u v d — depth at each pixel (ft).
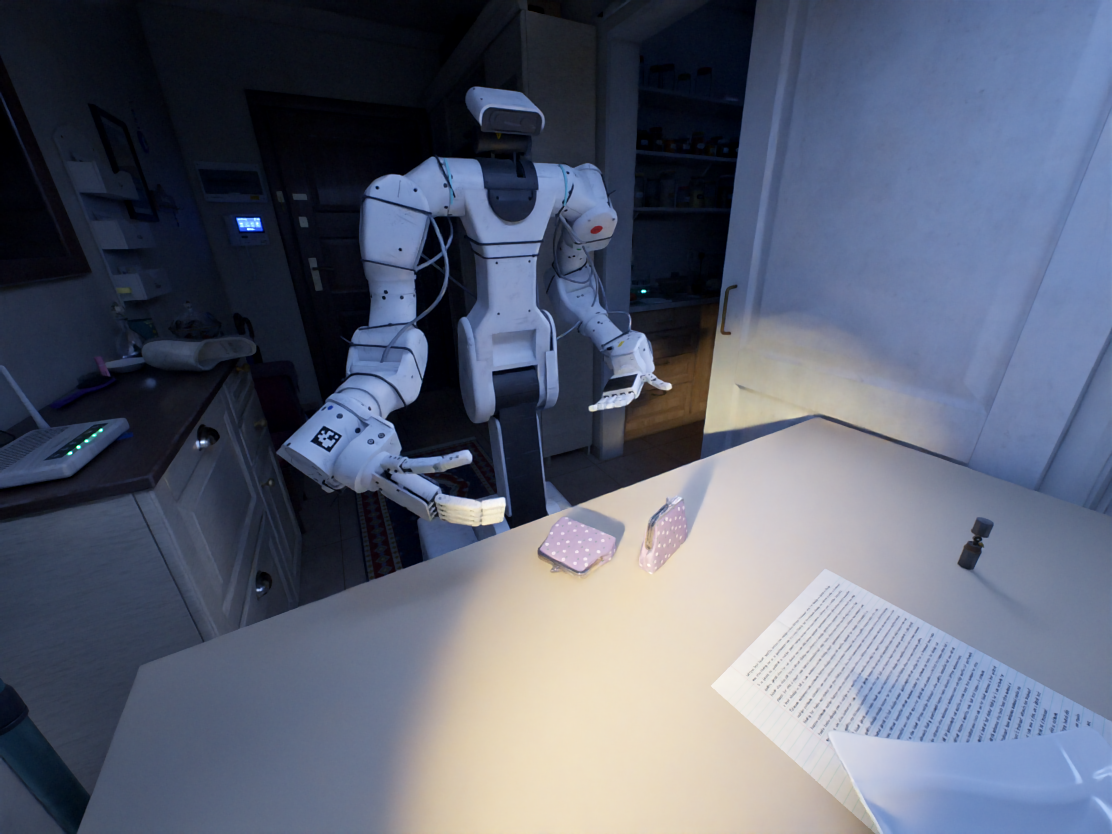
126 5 7.126
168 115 8.154
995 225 2.781
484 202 2.680
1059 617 1.842
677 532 2.208
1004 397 2.901
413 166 10.432
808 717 1.482
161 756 1.408
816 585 2.032
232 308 9.655
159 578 2.378
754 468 3.048
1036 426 2.791
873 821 1.099
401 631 1.839
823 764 1.351
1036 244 2.652
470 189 2.614
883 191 3.285
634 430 9.177
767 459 3.165
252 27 8.358
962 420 3.127
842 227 3.591
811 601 1.945
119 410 3.040
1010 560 2.162
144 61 7.423
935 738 1.414
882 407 3.585
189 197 8.348
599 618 1.882
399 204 2.412
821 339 3.932
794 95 3.724
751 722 1.471
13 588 2.090
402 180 2.392
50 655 2.254
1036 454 2.817
